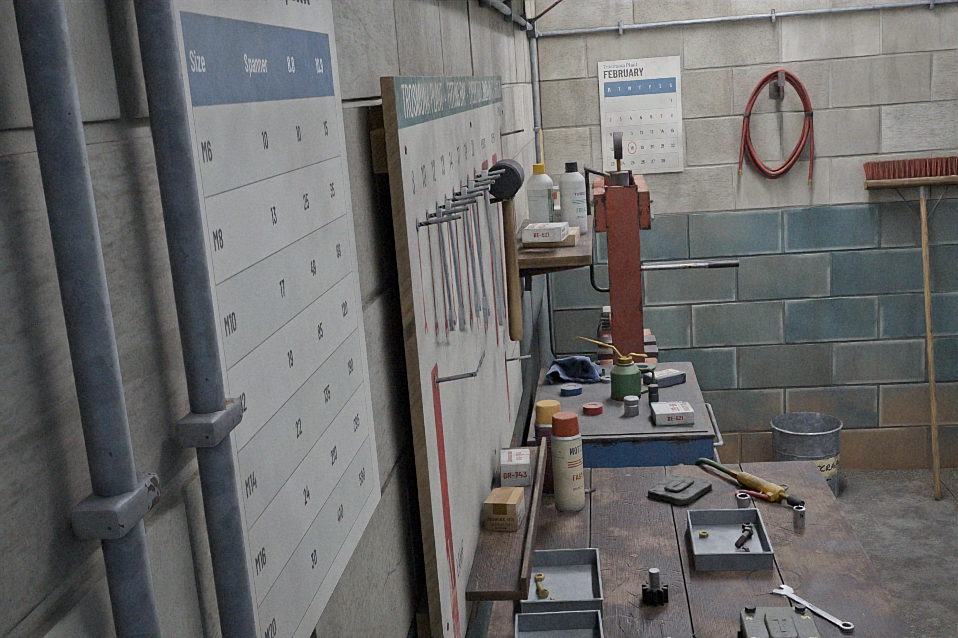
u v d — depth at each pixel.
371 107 1.152
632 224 3.244
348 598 0.948
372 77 1.161
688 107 4.442
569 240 2.590
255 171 0.738
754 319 4.612
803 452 4.356
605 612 1.821
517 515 1.573
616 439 2.570
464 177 1.601
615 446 2.579
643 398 2.846
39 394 0.460
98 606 0.494
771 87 4.381
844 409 4.657
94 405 0.466
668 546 2.055
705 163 4.487
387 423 1.143
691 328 4.655
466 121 1.659
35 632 0.450
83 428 0.474
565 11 4.412
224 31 0.690
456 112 1.547
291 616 0.769
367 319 1.072
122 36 0.553
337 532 0.906
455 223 1.480
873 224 4.466
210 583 0.635
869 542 4.005
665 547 2.052
